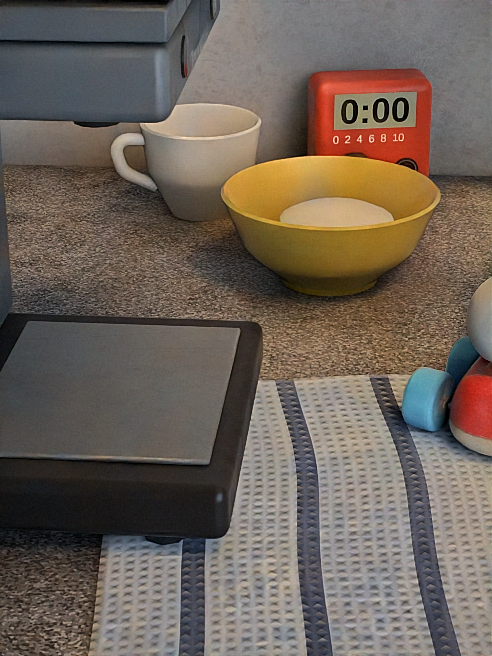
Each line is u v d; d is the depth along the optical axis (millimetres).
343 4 1094
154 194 1099
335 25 1100
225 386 742
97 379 749
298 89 1121
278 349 868
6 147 1158
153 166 1034
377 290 942
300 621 633
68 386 743
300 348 869
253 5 1099
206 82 1125
